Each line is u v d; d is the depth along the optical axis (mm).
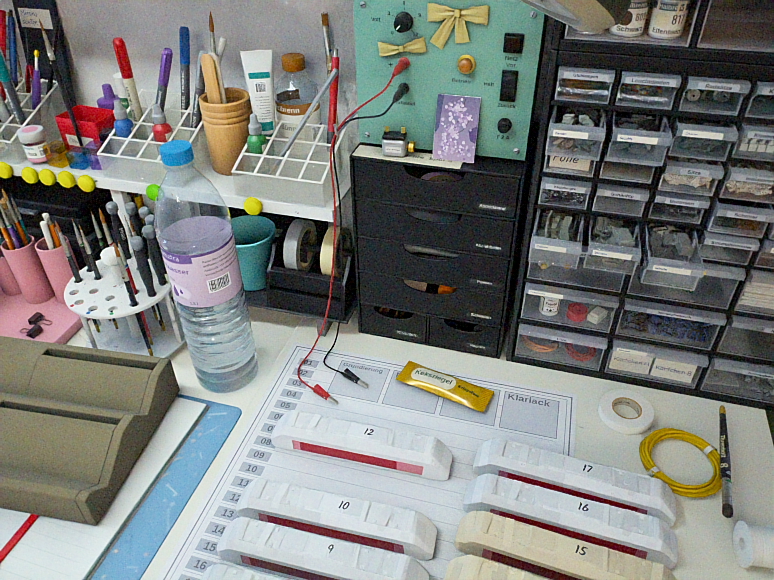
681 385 797
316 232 923
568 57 599
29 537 660
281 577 582
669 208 671
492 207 718
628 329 774
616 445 739
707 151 616
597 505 630
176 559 634
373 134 740
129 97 850
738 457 723
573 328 790
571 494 672
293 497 646
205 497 691
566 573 592
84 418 725
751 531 603
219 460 731
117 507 687
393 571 582
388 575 579
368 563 588
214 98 800
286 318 952
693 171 608
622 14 306
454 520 664
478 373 837
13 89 871
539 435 751
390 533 617
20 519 674
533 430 757
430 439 699
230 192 814
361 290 852
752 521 659
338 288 850
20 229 927
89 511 650
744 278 672
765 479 699
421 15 643
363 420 774
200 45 890
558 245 649
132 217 848
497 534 609
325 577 598
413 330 868
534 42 627
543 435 751
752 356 745
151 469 726
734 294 703
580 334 794
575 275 771
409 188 735
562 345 858
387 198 752
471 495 660
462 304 815
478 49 647
